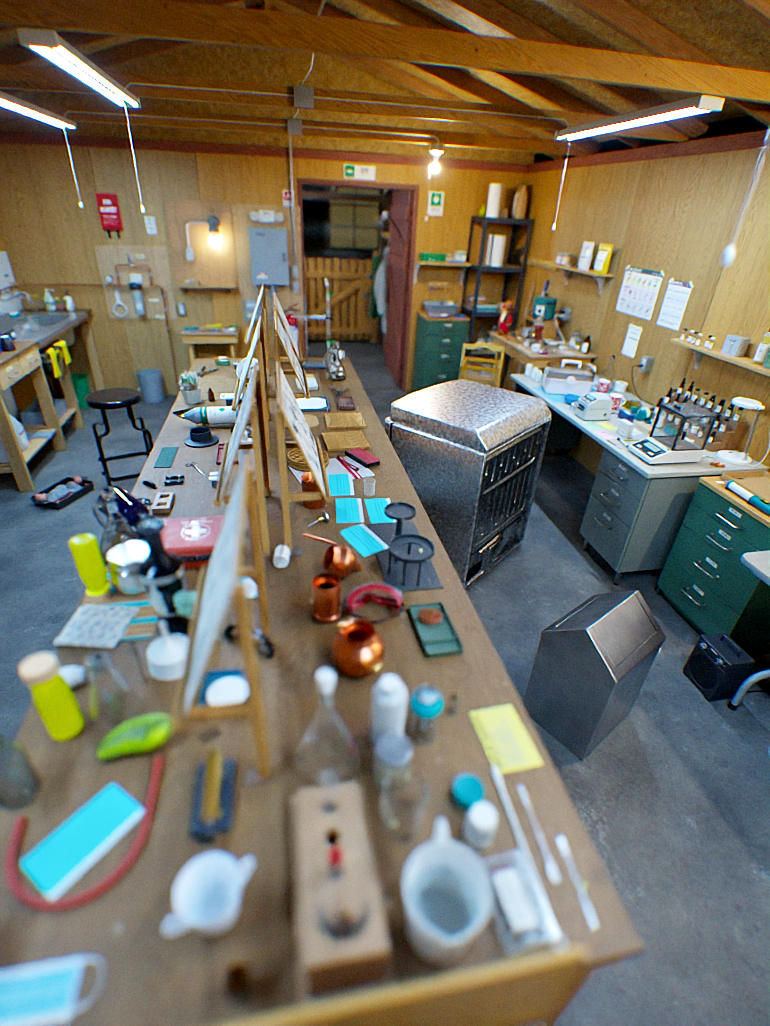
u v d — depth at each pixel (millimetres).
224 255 4969
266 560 1609
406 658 1282
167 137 4487
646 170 3446
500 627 2665
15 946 752
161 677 1192
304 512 1869
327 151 4686
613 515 2910
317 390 3103
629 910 1585
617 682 1777
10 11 1509
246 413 1421
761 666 2499
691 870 1690
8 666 2304
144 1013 696
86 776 984
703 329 3075
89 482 3721
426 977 745
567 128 2898
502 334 4624
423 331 5410
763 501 2260
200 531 1582
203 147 4504
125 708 1120
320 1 3333
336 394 2975
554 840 920
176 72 4268
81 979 724
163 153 4474
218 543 1128
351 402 2926
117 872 833
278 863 869
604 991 1411
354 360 7169
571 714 1994
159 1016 694
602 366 4079
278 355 2234
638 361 3661
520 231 5278
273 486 2030
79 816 918
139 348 5282
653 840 1771
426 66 3616
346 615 1408
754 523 2264
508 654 2503
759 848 1758
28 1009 692
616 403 3367
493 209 4863
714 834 1795
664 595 2924
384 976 719
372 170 4829
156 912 799
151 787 957
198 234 4837
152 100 4336
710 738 2135
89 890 809
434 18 3019
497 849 903
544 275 4866
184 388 2751
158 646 1192
